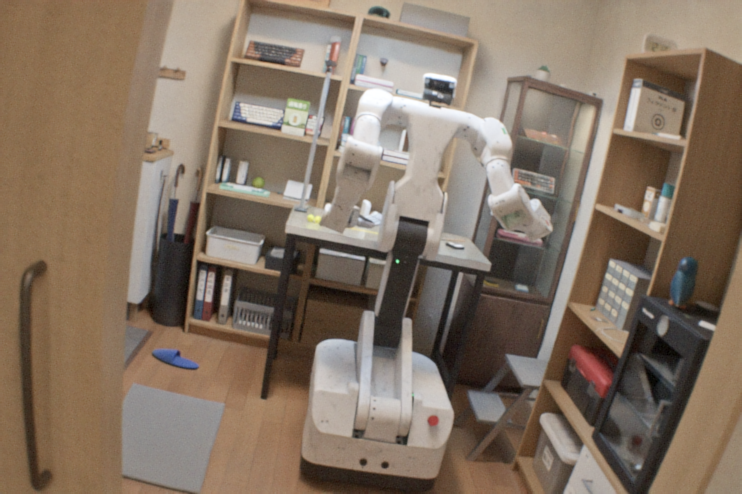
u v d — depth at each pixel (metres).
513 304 3.229
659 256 1.730
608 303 2.249
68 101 0.550
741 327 0.763
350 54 2.917
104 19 0.533
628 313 2.088
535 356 3.313
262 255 3.411
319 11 2.922
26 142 0.556
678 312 1.586
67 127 0.557
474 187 3.419
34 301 0.598
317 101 3.246
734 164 1.670
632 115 2.139
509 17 3.197
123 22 0.536
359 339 2.485
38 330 0.606
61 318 0.605
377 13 3.090
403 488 2.193
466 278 3.432
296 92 3.227
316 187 3.359
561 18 3.210
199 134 3.253
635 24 2.705
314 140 2.789
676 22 2.291
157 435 2.210
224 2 3.083
